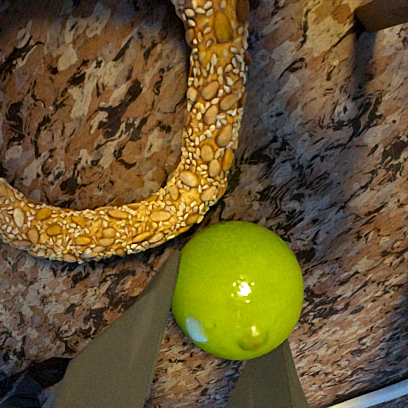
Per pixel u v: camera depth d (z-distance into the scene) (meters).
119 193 0.130
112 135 0.111
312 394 0.261
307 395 0.263
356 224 0.137
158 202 0.122
